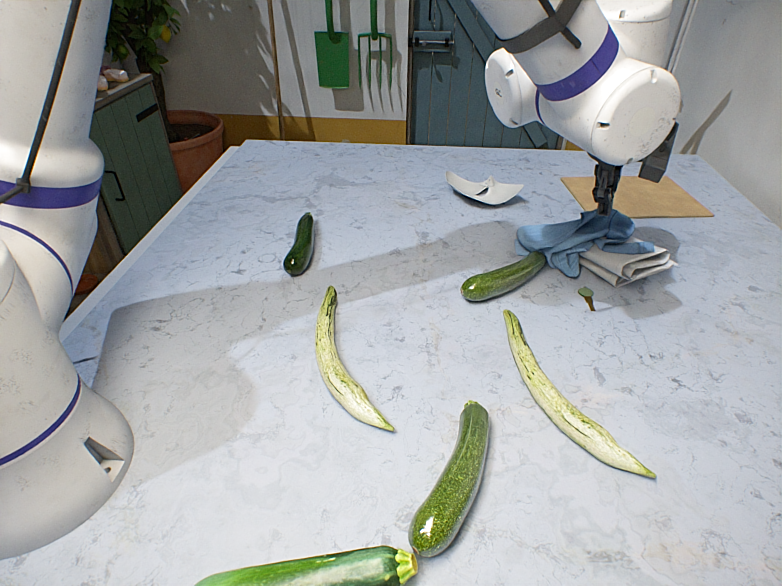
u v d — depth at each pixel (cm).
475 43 269.3
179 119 300.0
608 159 51.9
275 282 87.2
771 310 81.6
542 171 127.2
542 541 50.8
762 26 120.9
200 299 83.2
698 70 149.7
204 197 114.1
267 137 311.4
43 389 46.3
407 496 54.7
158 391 66.8
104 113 190.7
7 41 43.5
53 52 45.4
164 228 103.0
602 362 71.7
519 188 109.5
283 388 67.3
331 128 304.1
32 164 47.2
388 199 113.8
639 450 59.7
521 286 86.7
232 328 77.3
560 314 80.5
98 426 54.2
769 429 62.3
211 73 290.7
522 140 301.4
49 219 52.7
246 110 302.2
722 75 136.8
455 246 97.3
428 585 47.4
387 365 71.0
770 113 116.1
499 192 114.0
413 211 109.1
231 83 293.1
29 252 49.4
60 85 47.4
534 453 59.3
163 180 235.2
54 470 49.0
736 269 91.4
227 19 272.2
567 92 49.7
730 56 133.6
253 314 80.1
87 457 51.9
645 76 47.2
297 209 109.5
